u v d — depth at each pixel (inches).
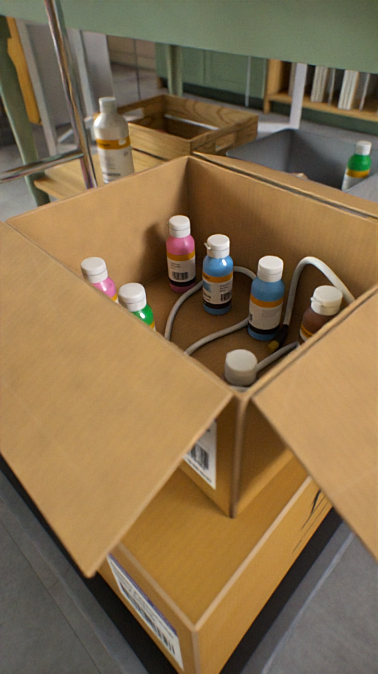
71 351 11.13
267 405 9.18
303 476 14.07
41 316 12.14
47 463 9.76
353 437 9.61
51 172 51.72
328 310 14.89
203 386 9.33
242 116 49.35
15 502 24.32
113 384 10.18
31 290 12.82
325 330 10.74
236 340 18.66
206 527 12.90
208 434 11.17
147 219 20.13
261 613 19.98
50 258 13.25
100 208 17.97
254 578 14.26
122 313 11.17
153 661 18.76
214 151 45.13
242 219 19.44
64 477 9.44
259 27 22.20
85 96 82.64
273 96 99.48
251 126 48.08
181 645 13.68
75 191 47.56
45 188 48.85
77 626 25.37
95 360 10.72
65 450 9.76
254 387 9.34
